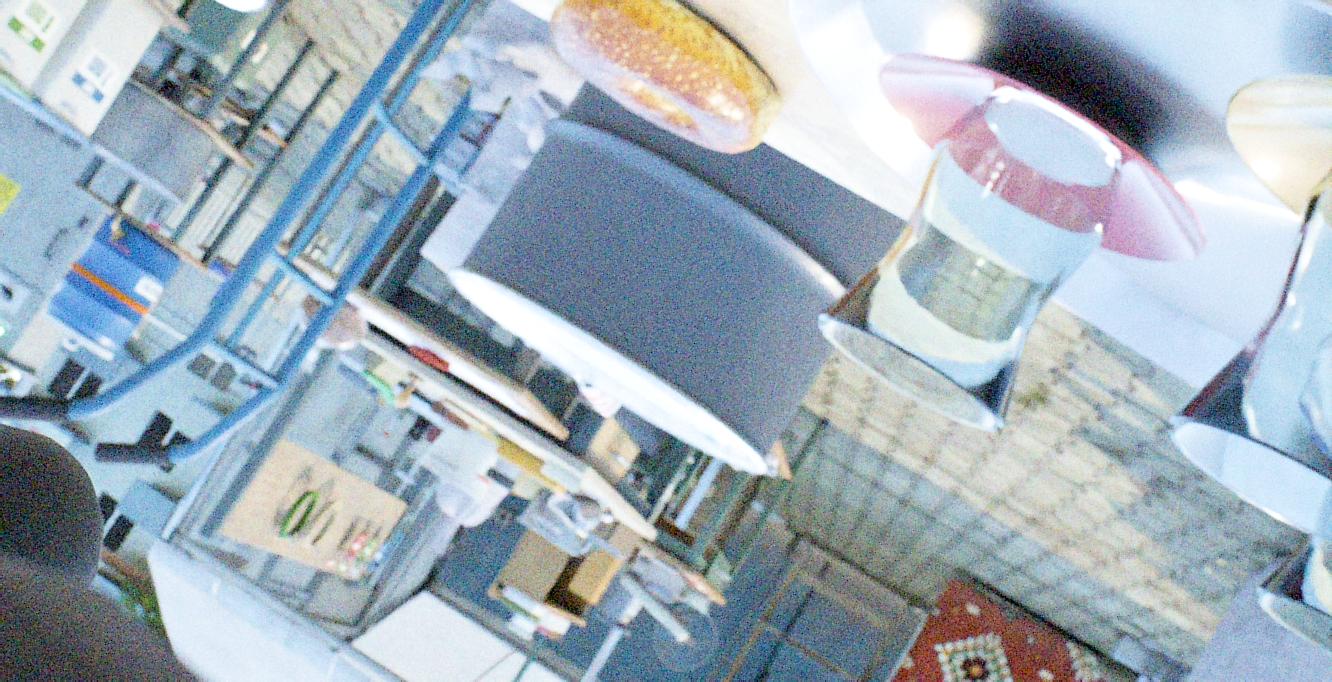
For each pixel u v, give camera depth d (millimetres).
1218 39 454
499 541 13267
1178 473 4700
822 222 2301
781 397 2335
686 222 2250
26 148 8165
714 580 6627
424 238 4081
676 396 2220
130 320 6083
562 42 713
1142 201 566
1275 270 575
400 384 9166
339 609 11752
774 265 2274
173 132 5707
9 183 8124
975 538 7975
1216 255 593
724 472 10447
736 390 2270
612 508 4600
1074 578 7397
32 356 8111
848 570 13008
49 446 111
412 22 2662
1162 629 7306
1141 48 485
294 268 2787
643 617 13021
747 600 12996
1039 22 507
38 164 8139
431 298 10342
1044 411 4937
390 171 7890
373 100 2642
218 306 2565
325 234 12831
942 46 565
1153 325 666
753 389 2287
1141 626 7559
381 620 12556
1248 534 4874
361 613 12196
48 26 4770
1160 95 505
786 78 699
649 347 2221
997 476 6256
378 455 10834
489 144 3190
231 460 8920
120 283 6029
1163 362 667
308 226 2768
